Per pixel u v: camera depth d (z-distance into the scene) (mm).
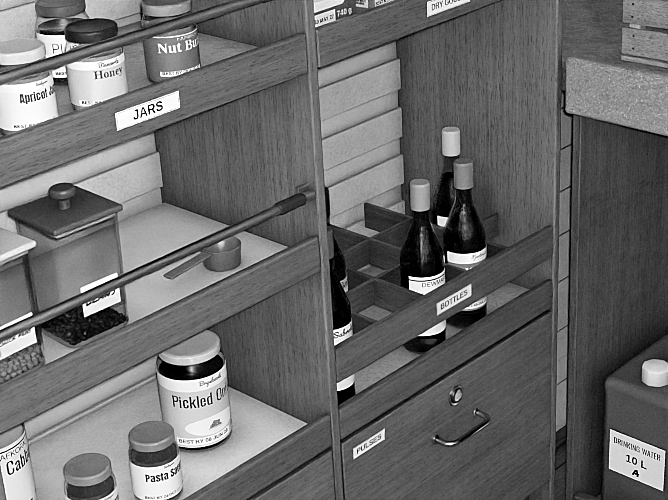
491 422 2469
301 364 2133
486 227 2516
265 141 2010
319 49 1897
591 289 2569
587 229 2503
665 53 2318
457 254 2358
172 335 1833
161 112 1718
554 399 2611
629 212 2598
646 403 2582
